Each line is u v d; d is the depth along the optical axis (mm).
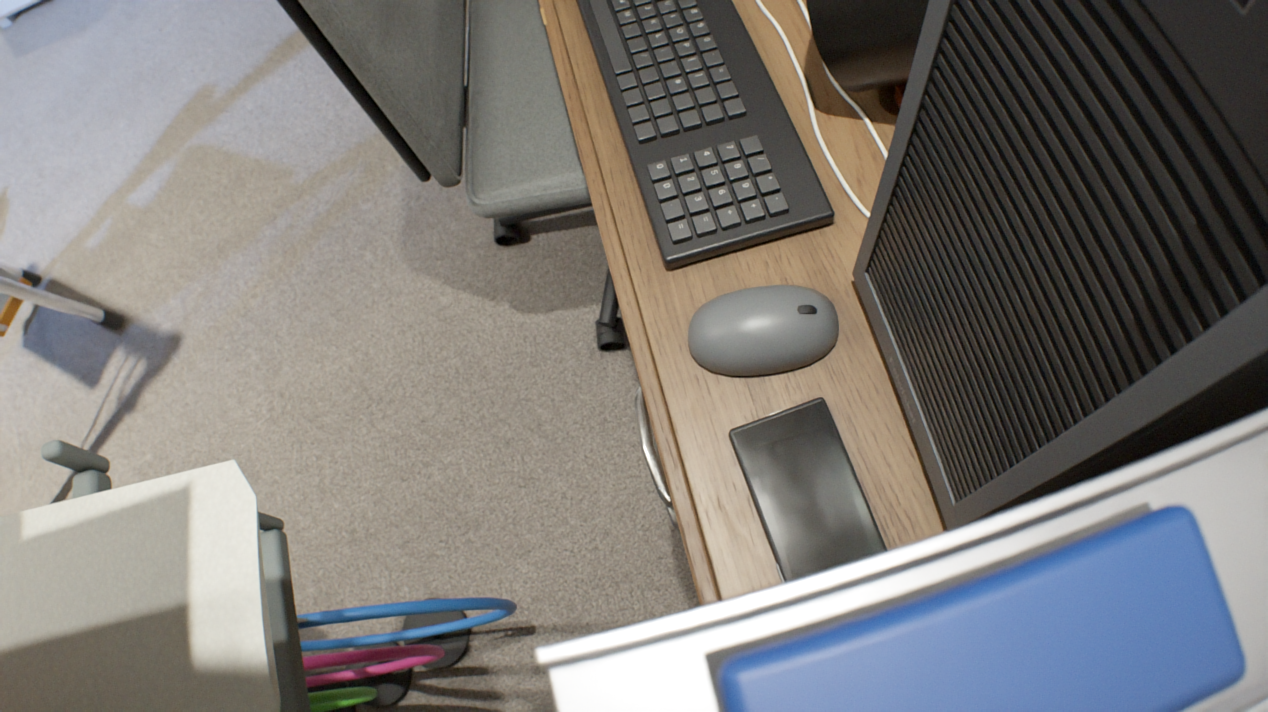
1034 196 272
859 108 611
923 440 481
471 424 1339
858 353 537
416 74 821
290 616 605
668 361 551
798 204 569
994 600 132
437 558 1255
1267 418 156
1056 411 300
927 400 461
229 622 339
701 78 616
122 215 1636
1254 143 153
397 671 1178
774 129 597
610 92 630
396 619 1222
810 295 526
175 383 1442
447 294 1441
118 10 1968
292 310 1471
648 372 550
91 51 1912
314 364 1419
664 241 569
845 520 487
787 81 634
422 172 932
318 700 851
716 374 544
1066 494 157
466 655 1190
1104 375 255
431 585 1239
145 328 1503
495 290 1433
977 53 281
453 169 931
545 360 1369
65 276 1593
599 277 1418
